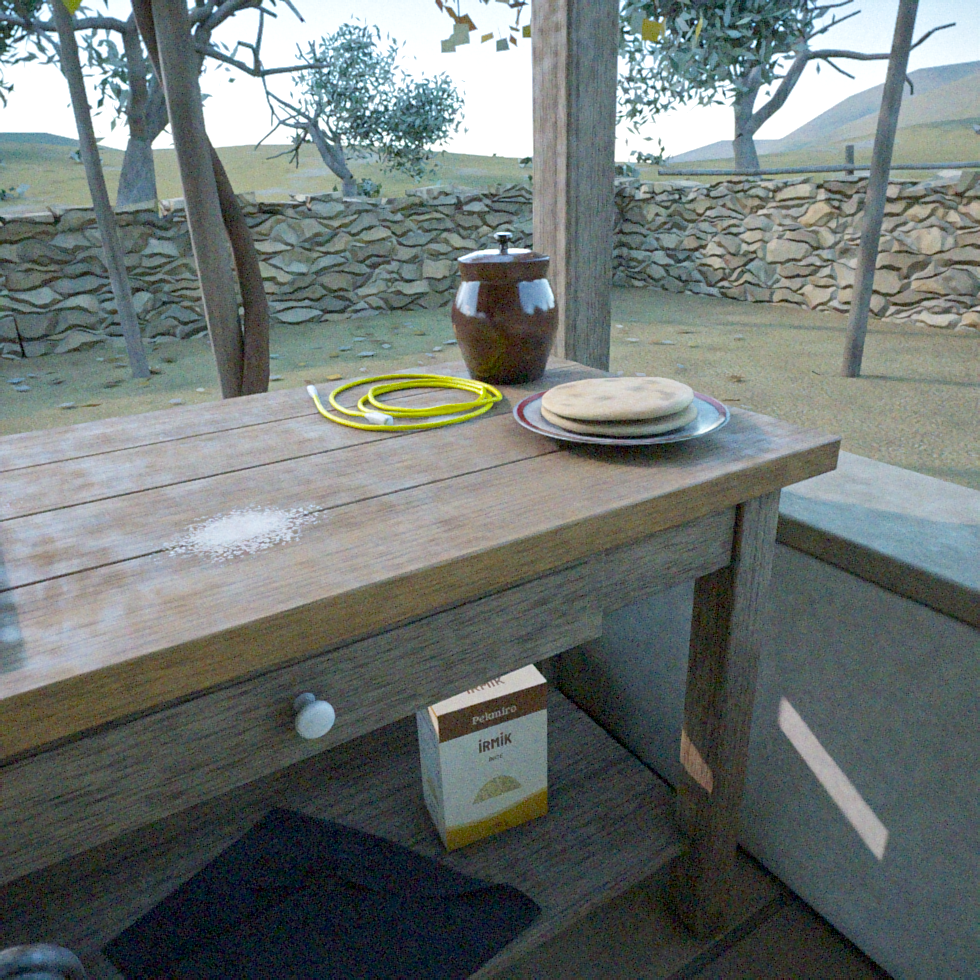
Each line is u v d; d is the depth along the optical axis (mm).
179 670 485
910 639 888
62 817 500
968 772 864
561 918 940
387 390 1050
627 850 1032
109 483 753
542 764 1056
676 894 1109
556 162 1365
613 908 1147
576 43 1275
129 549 611
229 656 501
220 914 959
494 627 657
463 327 1038
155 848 1062
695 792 1013
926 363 4310
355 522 646
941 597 843
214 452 833
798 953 1072
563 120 1323
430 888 980
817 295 6014
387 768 1193
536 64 1350
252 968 891
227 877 1010
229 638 497
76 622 508
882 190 3698
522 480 724
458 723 966
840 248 5753
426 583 571
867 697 959
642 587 786
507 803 1054
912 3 3391
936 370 4153
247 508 682
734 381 4077
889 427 3261
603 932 1111
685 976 1051
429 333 5711
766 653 1092
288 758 587
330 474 757
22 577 572
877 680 940
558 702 1330
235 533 630
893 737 939
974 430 3187
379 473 755
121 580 562
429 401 1000
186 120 2014
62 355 5387
